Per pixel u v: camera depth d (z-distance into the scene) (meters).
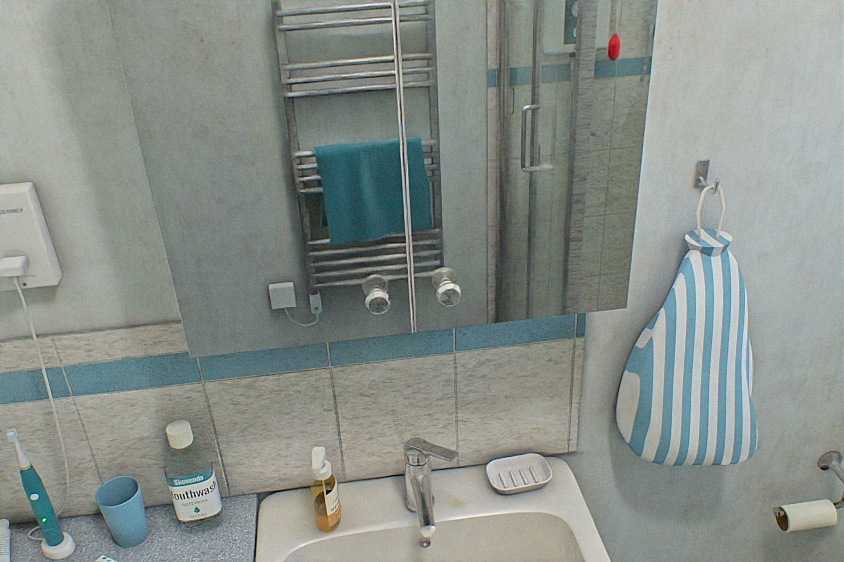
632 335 1.292
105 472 1.276
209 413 1.247
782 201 1.201
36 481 1.175
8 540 1.257
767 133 1.139
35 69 0.959
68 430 1.225
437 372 1.265
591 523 1.254
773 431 1.450
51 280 1.071
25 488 1.173
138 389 1.206
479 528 1.295
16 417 1.200
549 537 1.299
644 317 1.277
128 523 1.226
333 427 1.293
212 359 1.195
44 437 1.226
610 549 1.555
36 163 1.018
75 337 1.144
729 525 1.568
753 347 1.341
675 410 1.233
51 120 0.993
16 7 0.922
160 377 1.199
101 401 1.206
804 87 1.110
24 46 0.944
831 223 1.234
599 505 1.486
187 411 1.237
